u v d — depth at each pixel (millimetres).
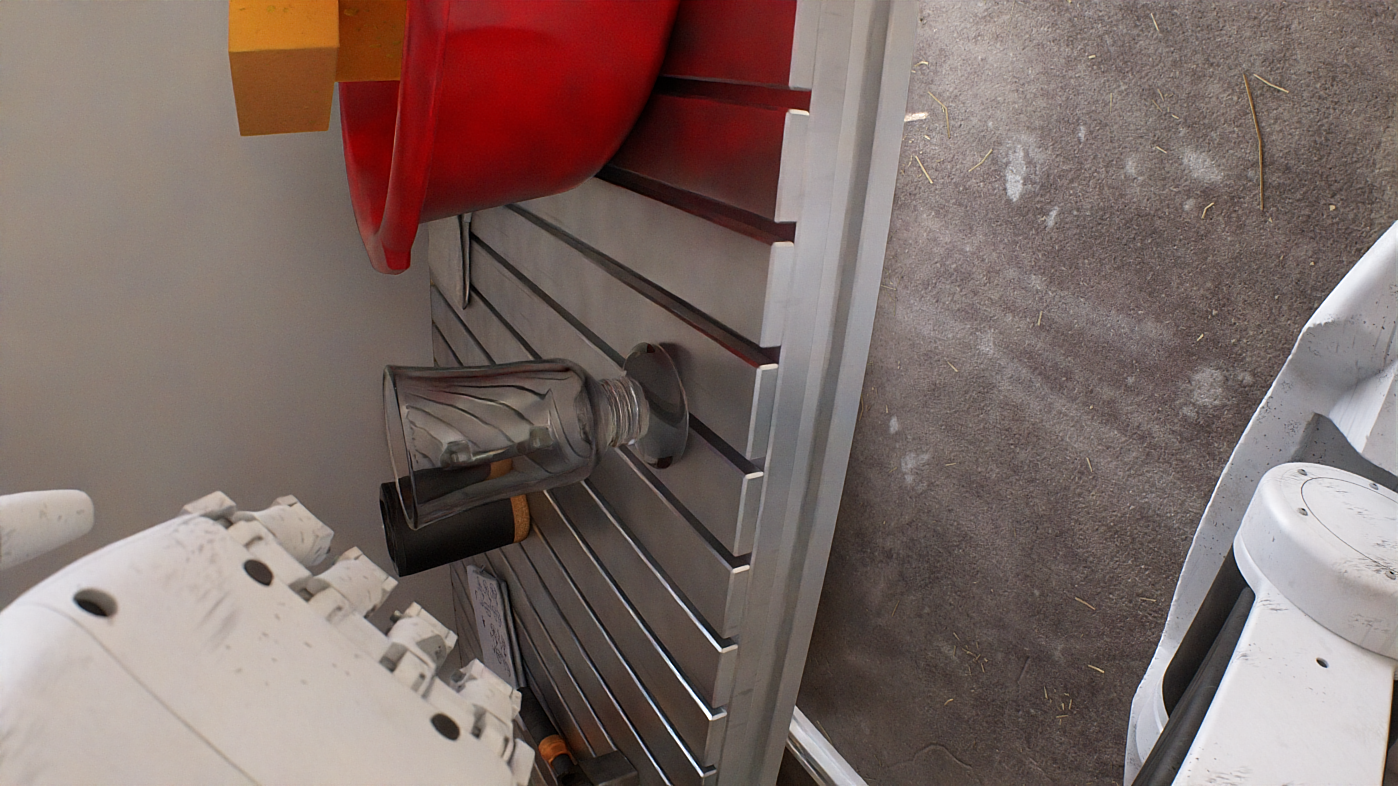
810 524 418
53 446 797
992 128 1014
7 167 654
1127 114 824
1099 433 939
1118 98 829
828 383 388
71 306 754
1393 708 277
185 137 756
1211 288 769
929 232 1159
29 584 832
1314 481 360
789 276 324
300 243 879
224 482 941
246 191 819
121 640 74
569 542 608
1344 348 383
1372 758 216
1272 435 470
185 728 72
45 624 67
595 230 474
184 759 68
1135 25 783
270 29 293
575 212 499
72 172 700
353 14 376
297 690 94
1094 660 974
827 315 358
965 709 1214
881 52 316
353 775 87
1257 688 258
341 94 525
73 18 633
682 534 426
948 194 1111
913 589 1303
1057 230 951
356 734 95
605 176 459
